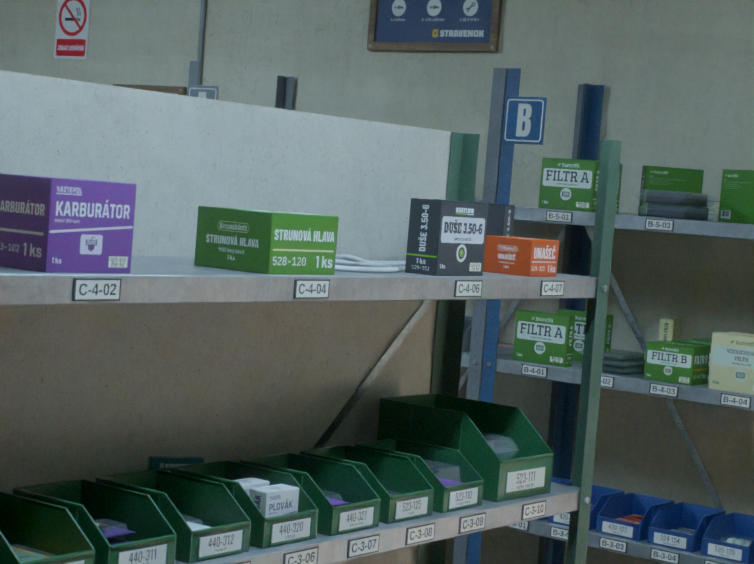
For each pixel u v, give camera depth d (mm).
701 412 3993
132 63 5127
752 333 3918
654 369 3633
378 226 2625
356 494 2231
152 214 2213
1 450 2042
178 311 2271
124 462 2215
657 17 4068
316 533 2108
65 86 2068
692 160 4010
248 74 4848
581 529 2625
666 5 4054
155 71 5069
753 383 3499
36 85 2031
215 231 2036
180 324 2277
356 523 2170
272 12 4795
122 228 1775
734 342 3525
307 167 2467
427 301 2749
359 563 2670
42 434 2093
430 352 2777
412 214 2287
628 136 4112
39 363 2077
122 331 2189
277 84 4724
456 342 2792
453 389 2795
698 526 3597
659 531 3626
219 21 4916
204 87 4391
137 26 5115
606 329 3908
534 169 4271
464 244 2315
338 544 2117
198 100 2264
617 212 3869
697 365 3602
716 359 3549
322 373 2544
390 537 2209
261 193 2388
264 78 4811
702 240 3994
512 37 4313
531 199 4276
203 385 2327
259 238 1990
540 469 2544
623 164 4120
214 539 1951
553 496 2553
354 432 2626
